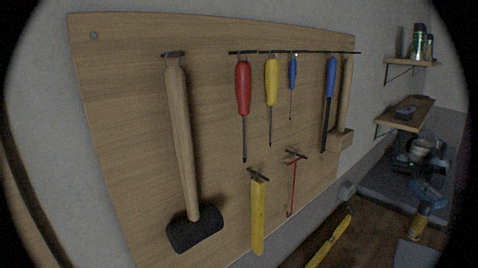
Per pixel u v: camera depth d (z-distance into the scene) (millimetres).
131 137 307
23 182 238
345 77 645
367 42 836
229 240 529
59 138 260
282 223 736
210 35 347
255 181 472
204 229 372
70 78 252
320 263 809
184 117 301
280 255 800
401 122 1080
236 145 455
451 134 2240
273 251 749
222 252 523
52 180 265
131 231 344
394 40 1109
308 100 597
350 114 889
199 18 326
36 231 244
